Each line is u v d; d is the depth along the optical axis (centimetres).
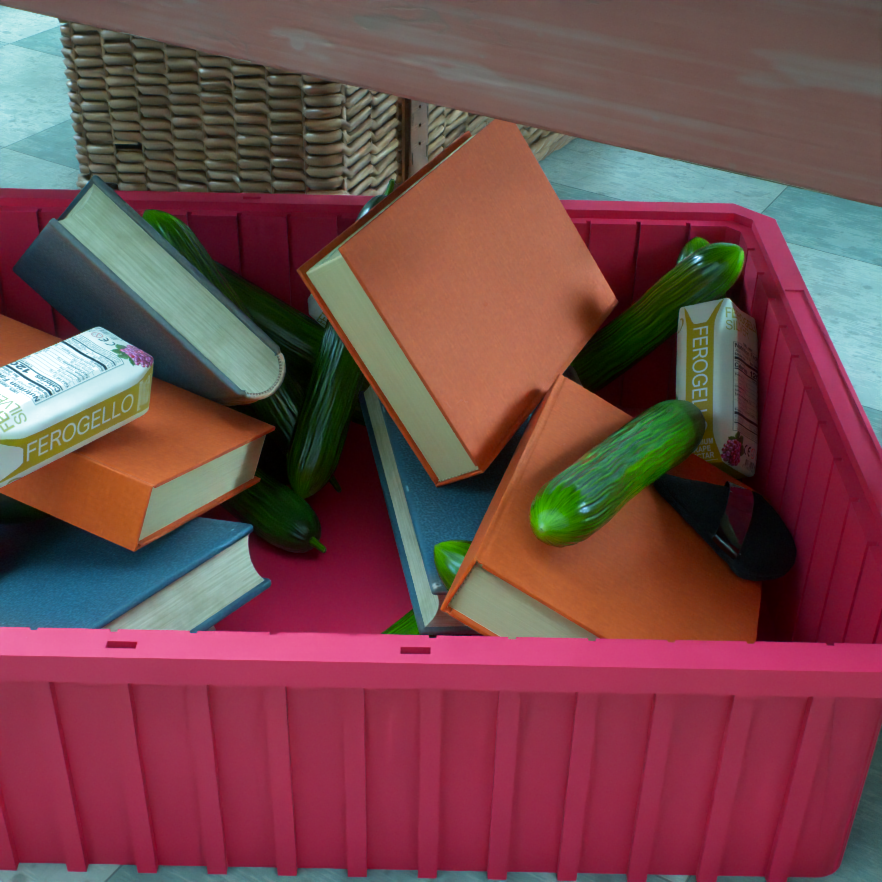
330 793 60.3
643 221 88.4
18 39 161.0
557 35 46.9
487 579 61.2
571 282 83.9
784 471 75.4
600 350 87.3
